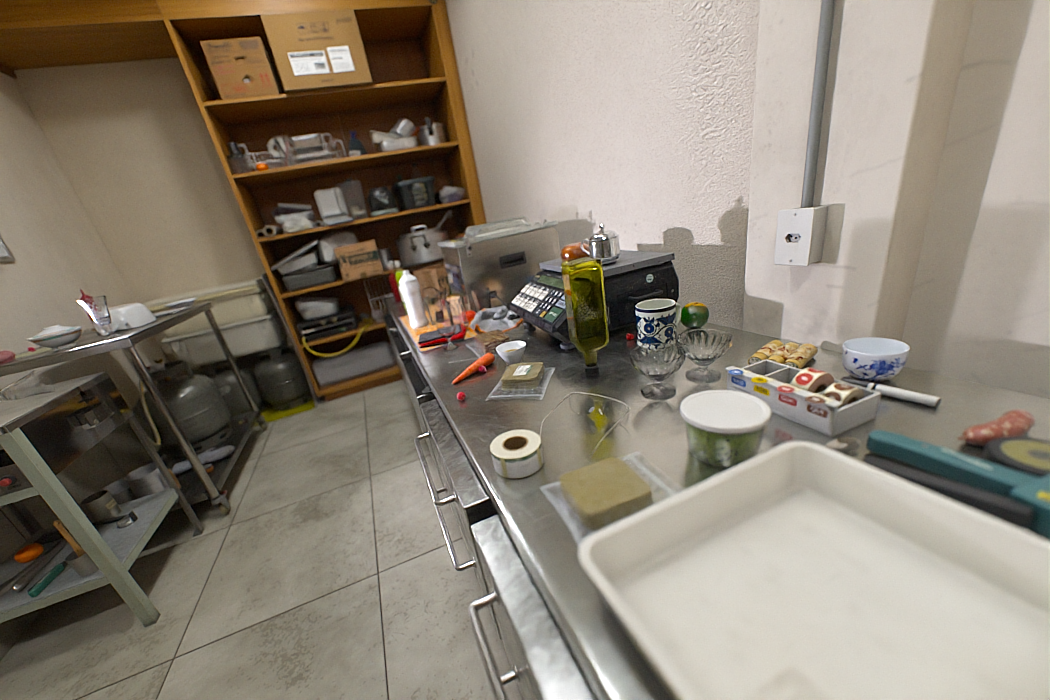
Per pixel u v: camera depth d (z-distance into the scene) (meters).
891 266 0.750
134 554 1.402
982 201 0.675
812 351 0.837
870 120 0.704
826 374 0.655
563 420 0.810
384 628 1.220
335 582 1.422
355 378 3.151
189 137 2.683
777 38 0.800
